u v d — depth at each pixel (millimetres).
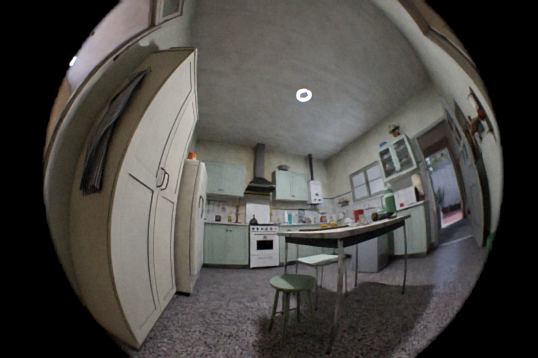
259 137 3446
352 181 3459
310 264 1073
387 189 971
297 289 565
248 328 592
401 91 1676
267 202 3370
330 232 552
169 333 295
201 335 405
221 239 2276
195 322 530
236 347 367
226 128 3066
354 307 708
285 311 532
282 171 3505
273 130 3199
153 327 266
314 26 1065
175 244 1046
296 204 3664
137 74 413
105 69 203
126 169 386
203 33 1069
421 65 942
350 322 522
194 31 998
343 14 792
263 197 3429
